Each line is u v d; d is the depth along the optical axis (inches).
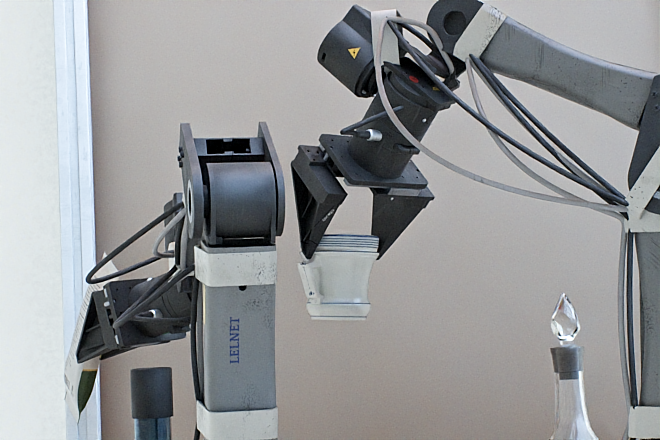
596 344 72.38
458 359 71.76
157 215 71.25
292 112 72.27
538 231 72.69
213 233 46.39
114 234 70.99
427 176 72.50
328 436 70.89
